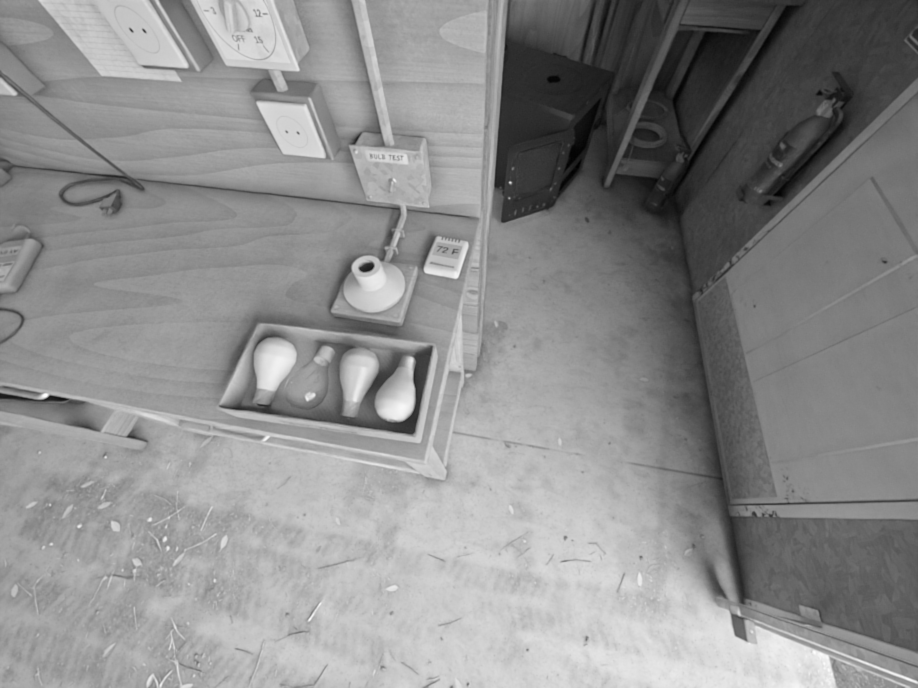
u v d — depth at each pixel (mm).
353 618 1096
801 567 940
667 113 2120
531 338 1587
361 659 1047
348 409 471
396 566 1163
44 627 1085
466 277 622
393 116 536
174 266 637
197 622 1092
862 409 844
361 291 556
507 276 1763
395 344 520
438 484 1288
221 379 527
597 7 1964
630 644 1061
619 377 1491
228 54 446
